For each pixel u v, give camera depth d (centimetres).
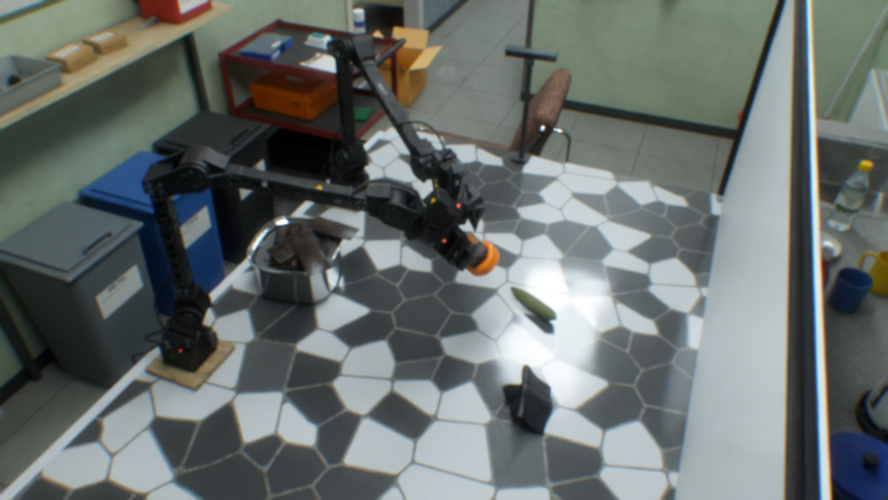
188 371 162.6
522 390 153.1
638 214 220.0
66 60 228.7
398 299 186.2
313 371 165.3
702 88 424.2
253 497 138.5
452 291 189.2
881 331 169.8
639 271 197.2
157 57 293.2
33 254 233.7
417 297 187.0
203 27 315.4
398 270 196.1
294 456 146.3
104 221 249.4
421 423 153.5
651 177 397.9
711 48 408.8
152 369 163.0
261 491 139.6
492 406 157.6
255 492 139.4
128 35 260.1
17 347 258.2
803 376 59.0
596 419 155.1
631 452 148.2
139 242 254.0
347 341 173.4
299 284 179.2
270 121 336.4
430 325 178.4
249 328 176.7
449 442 149.6
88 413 155.0
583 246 206.2
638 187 232.8
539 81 462.0
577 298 187.6
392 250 203.4
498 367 167.1
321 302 184.9
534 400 153.2
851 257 193.2
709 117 433.0
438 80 501.0
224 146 294.1
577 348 172.6
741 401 91.8
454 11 615.5
